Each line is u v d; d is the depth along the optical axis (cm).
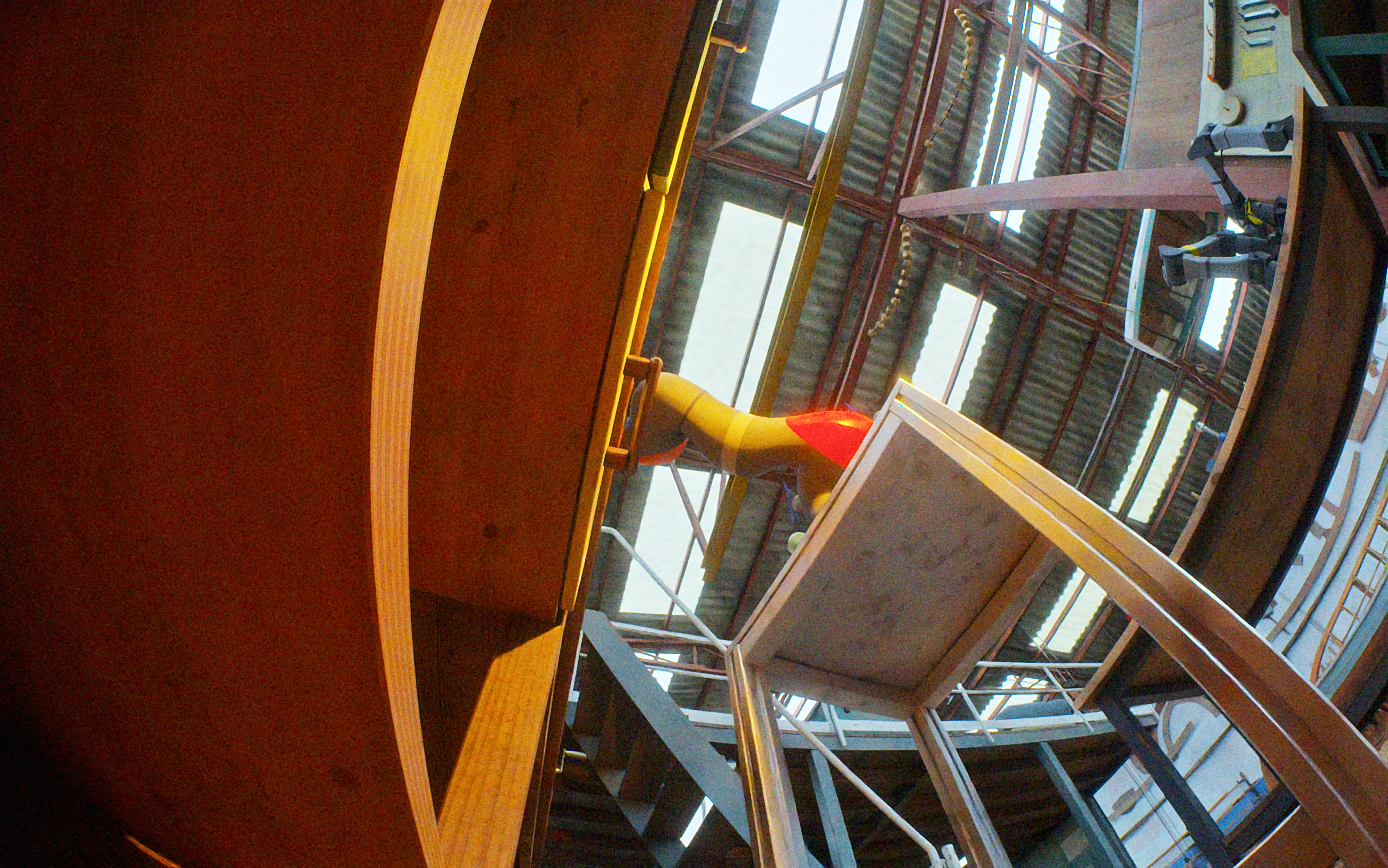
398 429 8.6
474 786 38.4
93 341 6.2
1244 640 14.6
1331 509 446.3
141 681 10.0
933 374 677.7
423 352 49.0
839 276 588.5
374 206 6.1
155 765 12.2
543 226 45.2
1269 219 78.0
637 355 67.3
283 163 5.7
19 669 11.0
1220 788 509.1
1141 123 166.7
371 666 9.3
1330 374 67.9
